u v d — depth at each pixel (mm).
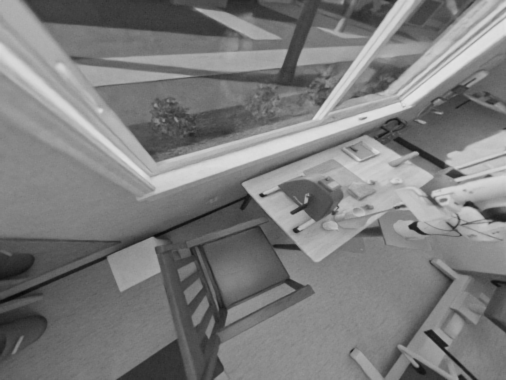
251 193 967
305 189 772
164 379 960
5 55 214
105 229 792
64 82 305
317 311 1256
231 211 1641
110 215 688
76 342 1012
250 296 945
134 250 989
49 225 550
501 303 1020
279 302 731
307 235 862
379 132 1735
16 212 431
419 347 1121
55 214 513
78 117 328
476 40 1013
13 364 935
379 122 1486
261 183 1018
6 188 356
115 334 1053
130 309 1130
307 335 1168
